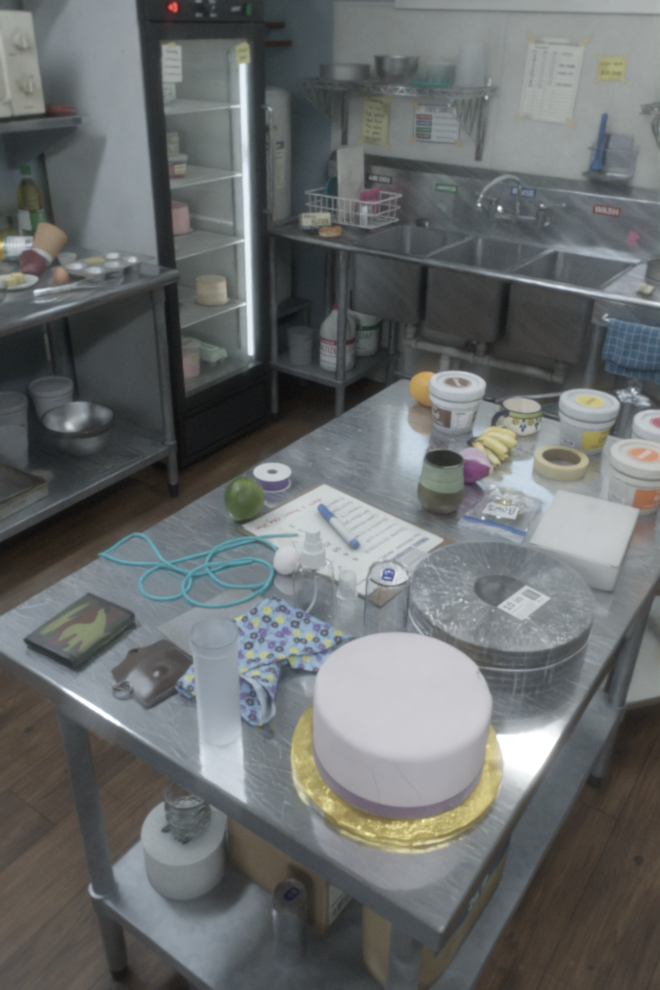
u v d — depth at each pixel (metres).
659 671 2.149
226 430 3.545
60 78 2.884
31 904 1.775
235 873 1.540
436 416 1.757
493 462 1.621
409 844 0.883
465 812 0.910
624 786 2.083
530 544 1.313
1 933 1.718
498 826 0.910
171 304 3.035
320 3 3.477
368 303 3.315
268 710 1.050
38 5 2.805
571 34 2.973
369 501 1.510
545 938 1.734
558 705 1.072
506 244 3.322
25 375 3.370
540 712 1.061
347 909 1.483
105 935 1.554
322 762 0.931
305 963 1.397
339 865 0.865
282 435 3.765
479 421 1.818
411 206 3.560
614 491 1.493
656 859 1.903
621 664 1.872
